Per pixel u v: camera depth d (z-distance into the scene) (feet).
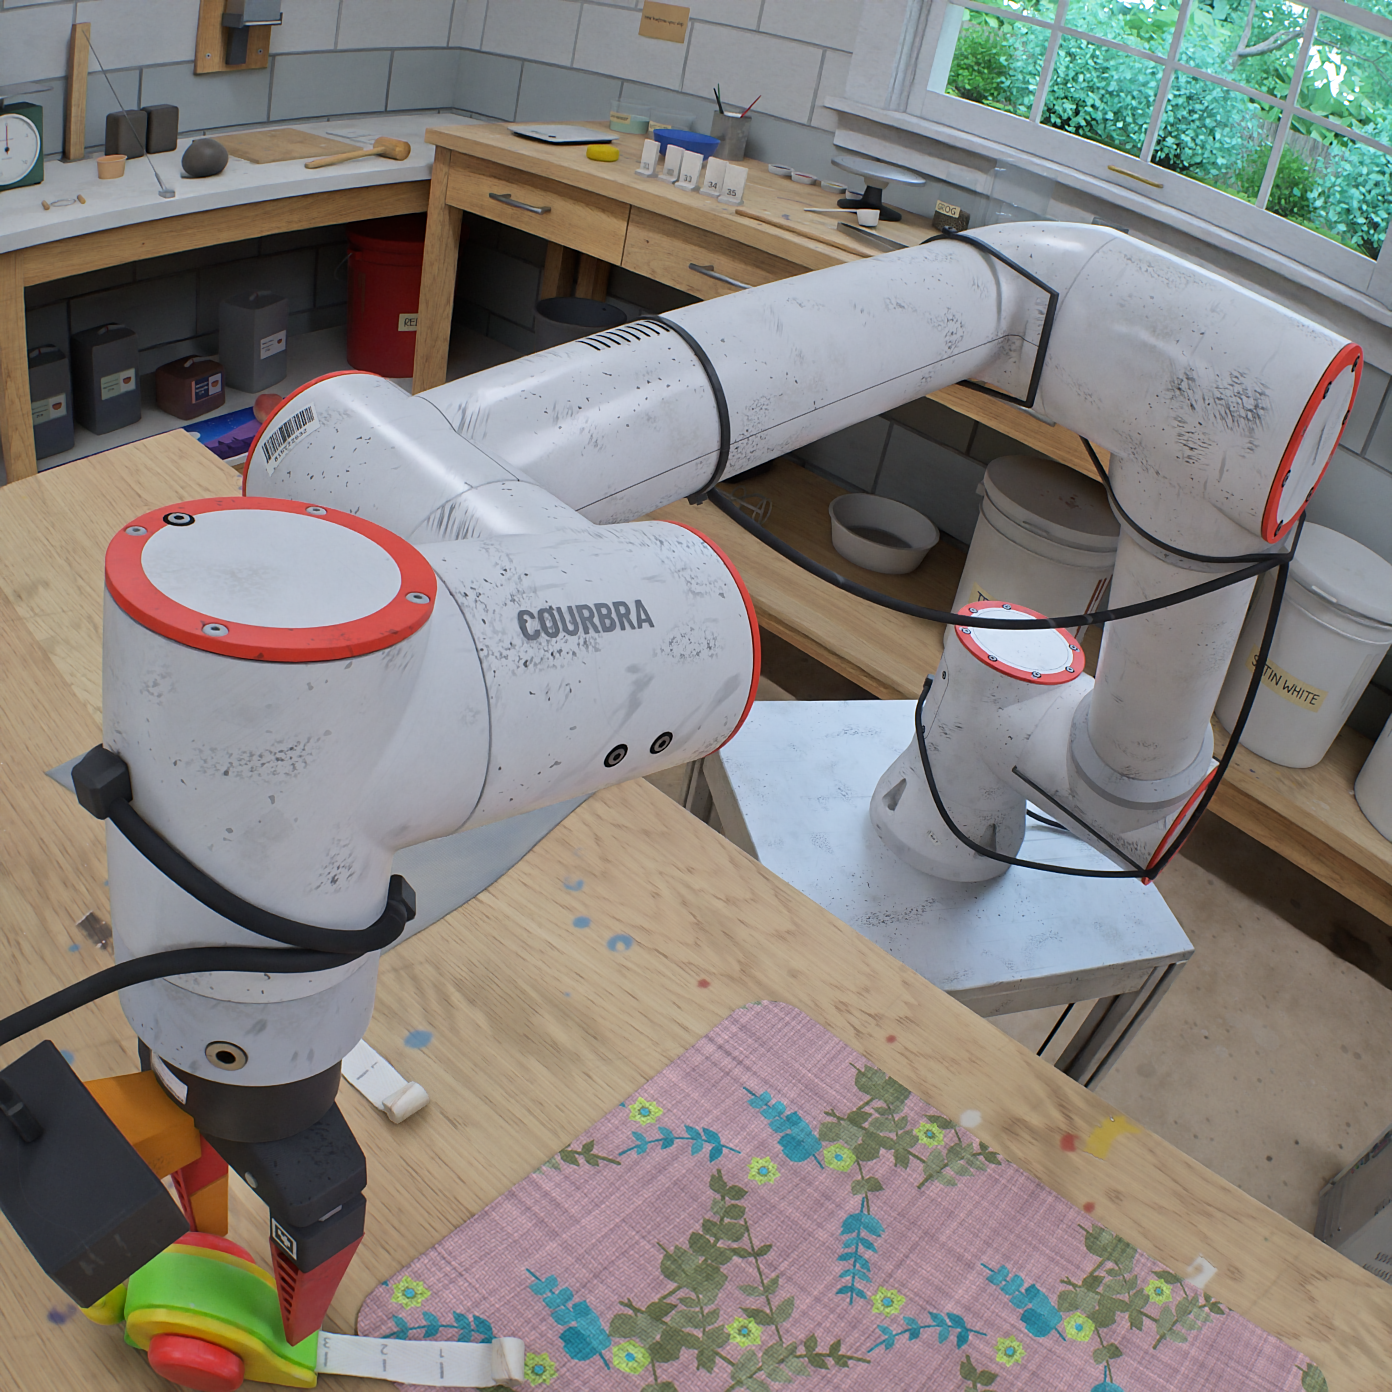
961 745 3.015
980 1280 1.559
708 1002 1.958
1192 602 1.989
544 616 0.934
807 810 3.338
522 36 9.187
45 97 6.820
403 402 1.235
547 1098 1.733
